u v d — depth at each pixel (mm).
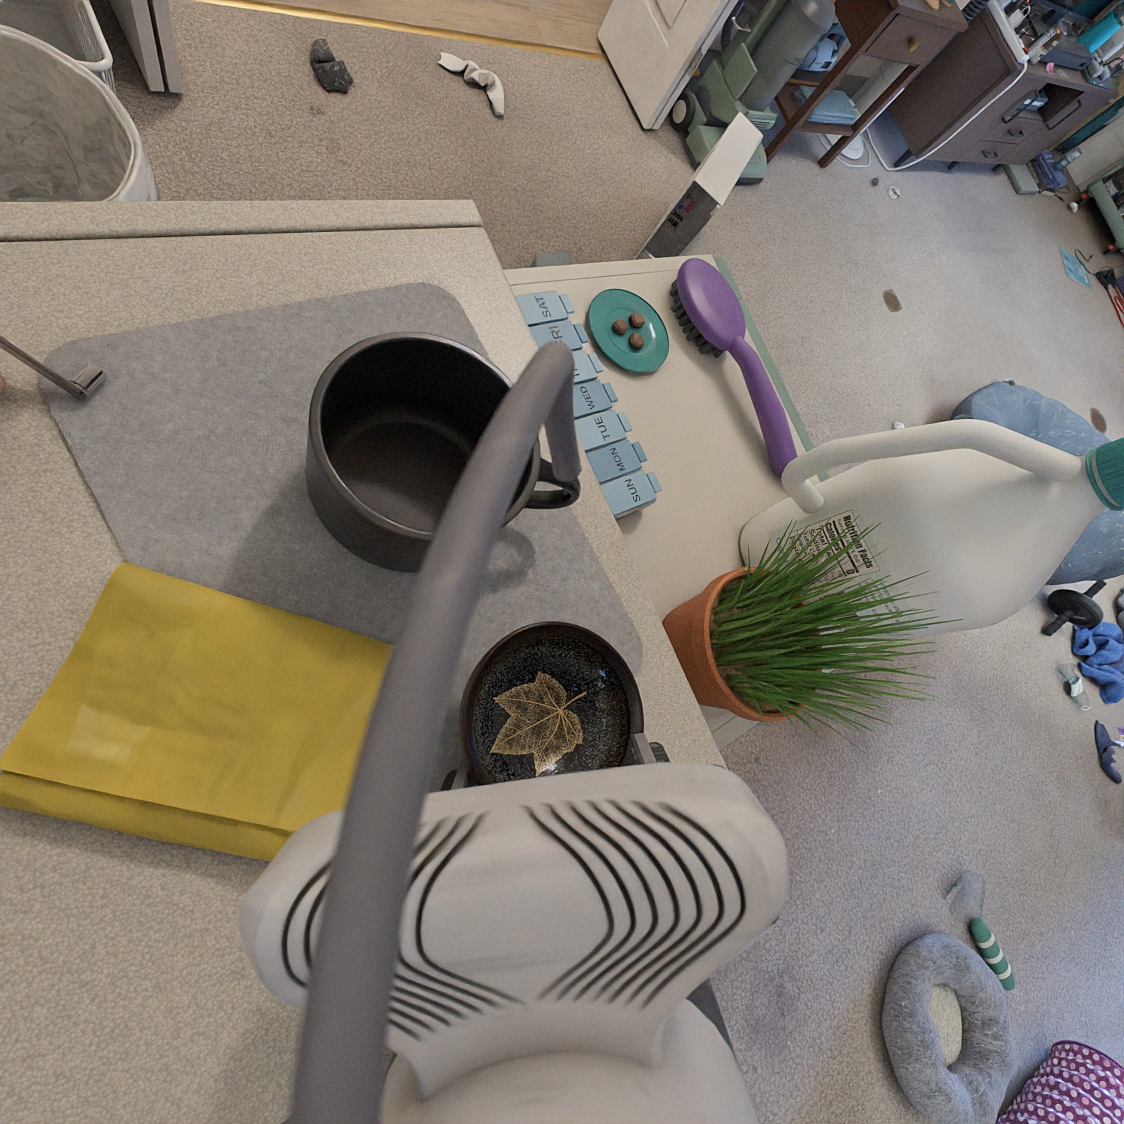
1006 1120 1471
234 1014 223
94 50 1050
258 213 311
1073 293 3295
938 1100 1331
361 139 1457
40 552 233
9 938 202
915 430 357
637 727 284
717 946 90
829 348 2109
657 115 1911
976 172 3133
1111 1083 1491
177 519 255
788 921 1411
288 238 314
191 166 1248
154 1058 210
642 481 473
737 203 2093
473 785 257
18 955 202
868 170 2597
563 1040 91
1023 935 1758
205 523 259
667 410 543
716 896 91
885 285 2401
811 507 446
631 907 91
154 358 268
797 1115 1292
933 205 2795
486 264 368
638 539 489
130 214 282
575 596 332
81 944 209
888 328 2323
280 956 88
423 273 346
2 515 231
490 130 1657
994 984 1489
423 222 356
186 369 273
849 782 1612
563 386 75
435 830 95
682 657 424
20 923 204
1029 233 3239
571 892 87
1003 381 2518
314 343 303
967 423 342
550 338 469
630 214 1825
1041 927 1803
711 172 1497
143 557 246
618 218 1796
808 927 1432
